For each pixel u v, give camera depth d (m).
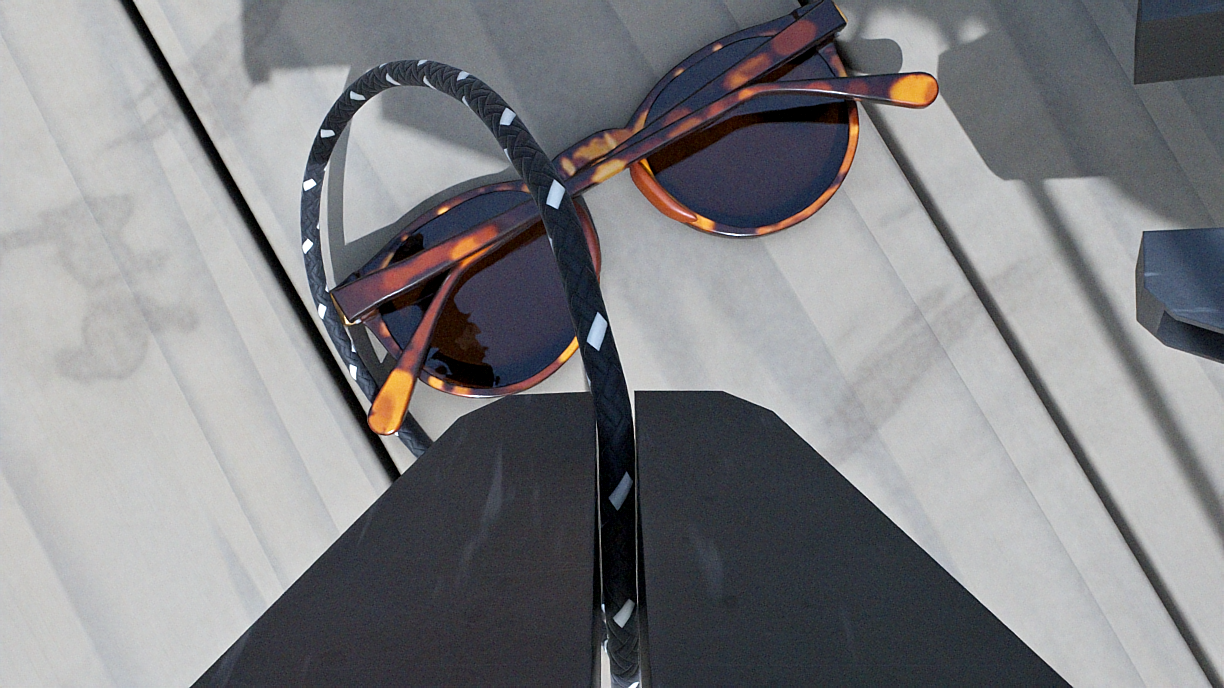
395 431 0.213
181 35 0.230
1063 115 0.237
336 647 0.070
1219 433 0.232
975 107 0.236
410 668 0.068
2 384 0.222
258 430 0.223
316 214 0.196
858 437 0.229
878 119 0.238
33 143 0.227
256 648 0.070
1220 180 0.237
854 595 0.074
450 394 0.226
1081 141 0.236
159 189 0.227
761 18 0.236
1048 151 0.236
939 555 0.227
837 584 0.075
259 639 0.071
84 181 0.226
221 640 0.219
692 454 0.093
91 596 0.219
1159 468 0.231
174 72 0.231
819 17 0.219
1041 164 0.235
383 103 0.231
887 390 0.230
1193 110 0.238
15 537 0.219
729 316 0.230
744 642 0.069
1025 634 0.227
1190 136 0.237
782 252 0.232
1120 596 0.228
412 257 0.210
